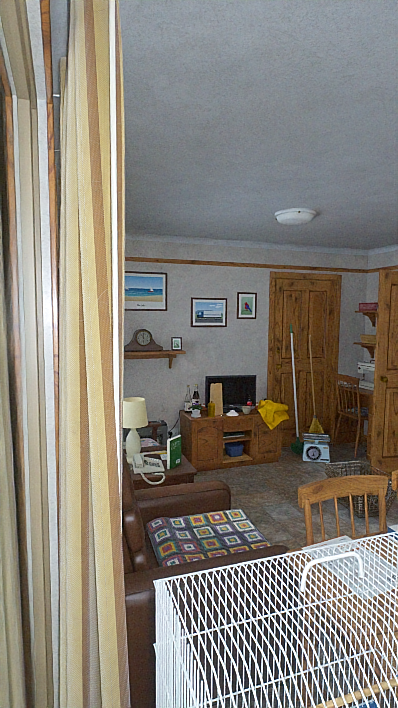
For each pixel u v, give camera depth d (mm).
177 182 2506
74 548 807
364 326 5135
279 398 4834
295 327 4820
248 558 1641
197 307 4386
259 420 4272
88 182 718
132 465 2672
